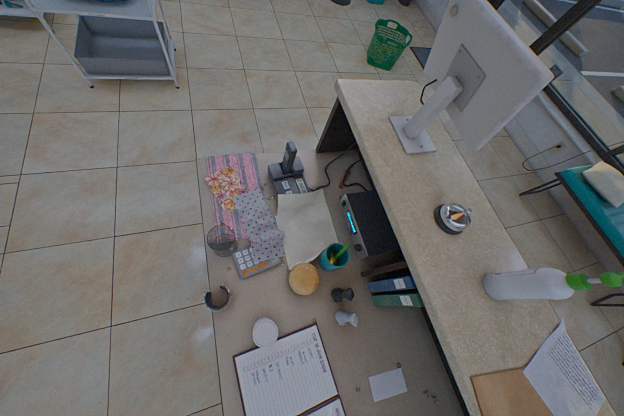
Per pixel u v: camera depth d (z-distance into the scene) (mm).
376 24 2395
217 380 1187
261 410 572
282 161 816
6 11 1685
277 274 725
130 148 1597
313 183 892
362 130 610
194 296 1317
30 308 1145
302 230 802
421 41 3083
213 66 2082
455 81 486
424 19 3367
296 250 769
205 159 835
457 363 421
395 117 651
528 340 466
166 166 1600
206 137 1764
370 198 834
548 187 2269
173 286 1315
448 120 2503
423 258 492
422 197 560
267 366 612
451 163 632
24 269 1203
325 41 2612
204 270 1383
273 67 2248
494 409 397
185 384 1154
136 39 1878
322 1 2956
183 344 1217
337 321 698
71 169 1456
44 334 1118
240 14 2479
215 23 2330
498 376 421
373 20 3037
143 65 1680
